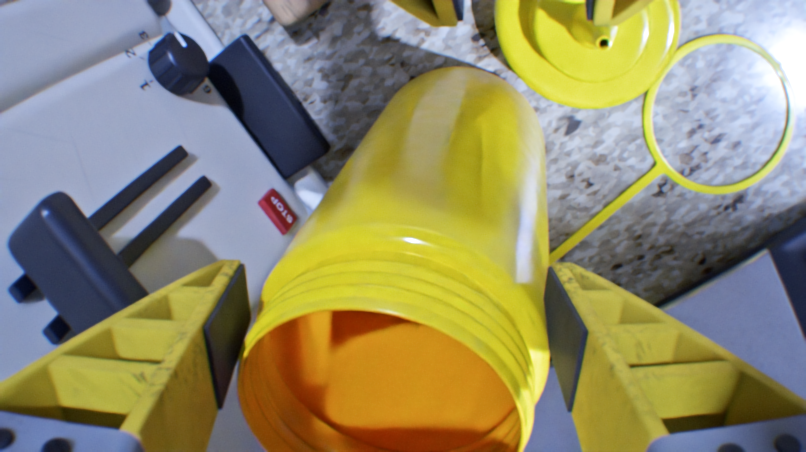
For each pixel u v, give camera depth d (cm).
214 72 24.1
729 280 24.2
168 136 19.7
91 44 18.2
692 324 25.6
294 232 23.6
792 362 25.5
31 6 16.4
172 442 8.8
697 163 24.0
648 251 26.4
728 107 22.6
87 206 15.6
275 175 24.1
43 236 11.6
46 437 7.2
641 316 11.4
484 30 23.4
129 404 9.2
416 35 24.0
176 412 9.1
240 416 17.0
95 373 9.0
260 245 21.4
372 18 24.0
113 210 16.0
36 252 11.9
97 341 10.0
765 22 20.6
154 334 10.4
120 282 12.3
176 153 19.2
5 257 12.7
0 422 7.3
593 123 24.2
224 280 12.4
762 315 24.6
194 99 21.7
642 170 24.7
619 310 11.9
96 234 12.3
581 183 25.6
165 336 10.4
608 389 9.4
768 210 24.2
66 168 15.4
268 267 21.3
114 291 12.1
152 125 19.2
